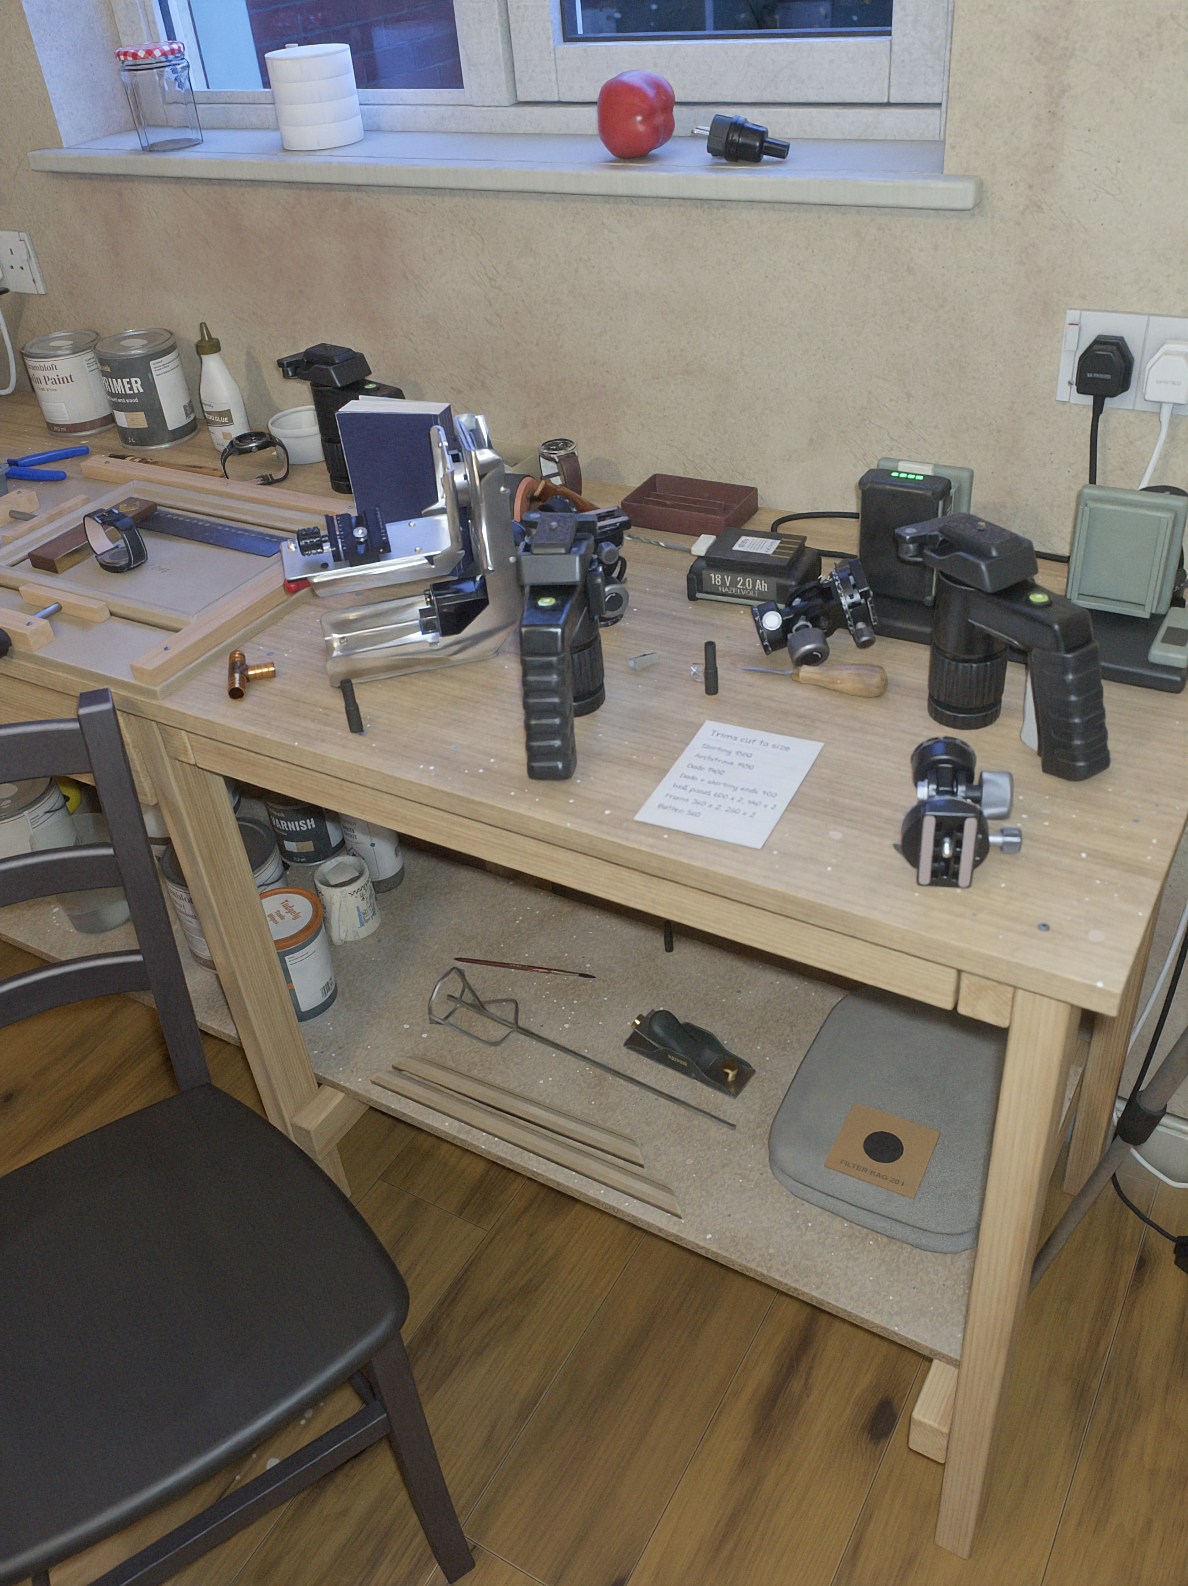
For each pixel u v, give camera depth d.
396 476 1.338
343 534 1.194
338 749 1.139
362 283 1.620
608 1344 1.596
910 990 0.958
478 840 1.124
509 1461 1.490
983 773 0.944
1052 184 1.166
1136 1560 1.354
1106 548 1.146
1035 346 1.250
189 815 1.359
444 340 1.603
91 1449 1.064
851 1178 1.407
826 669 1.145
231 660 1.252
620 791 1.055
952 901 0.917
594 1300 1.645
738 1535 1.406
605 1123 1.565
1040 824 0.977
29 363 1.795
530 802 1.053
